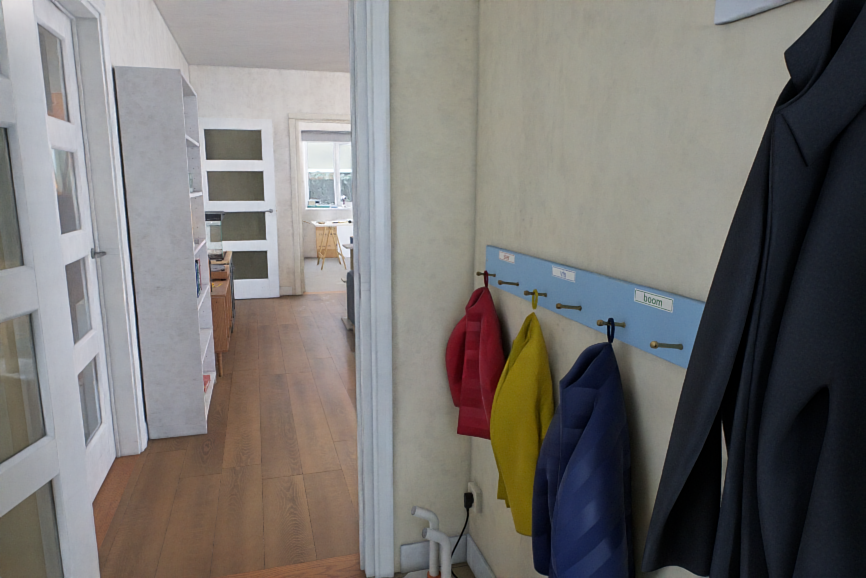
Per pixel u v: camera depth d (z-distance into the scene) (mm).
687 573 1052
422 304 1985
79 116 2698
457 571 2152
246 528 2417
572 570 1060
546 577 1597
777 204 667
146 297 3111
